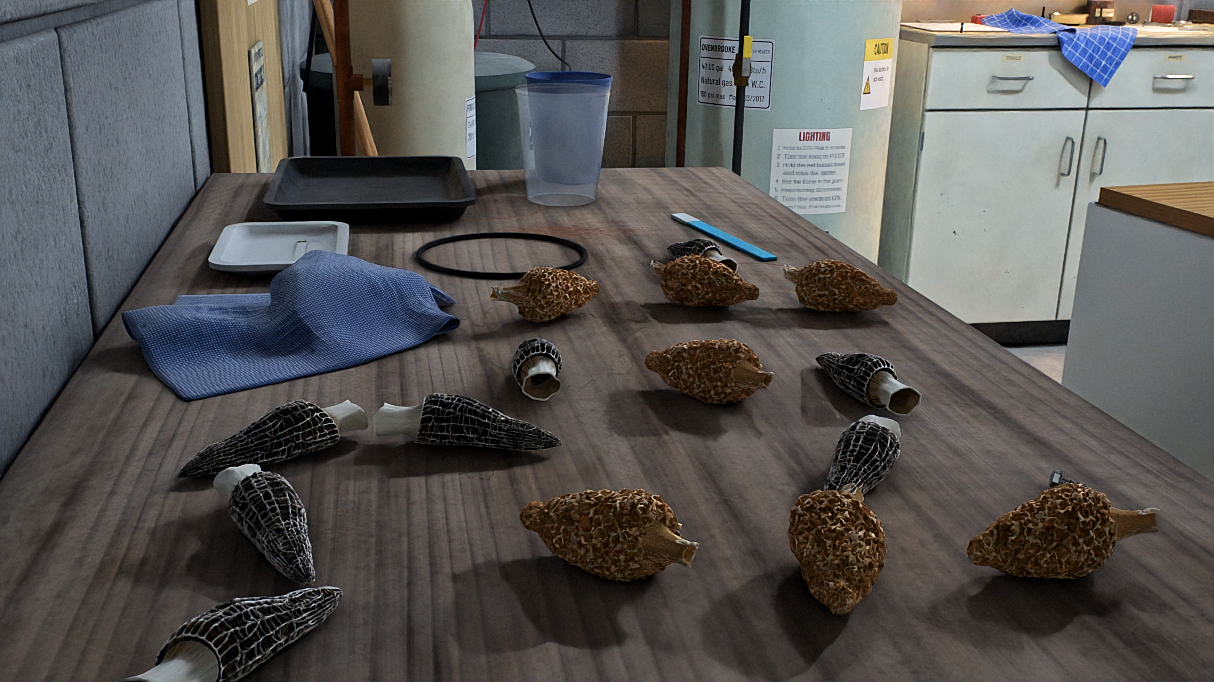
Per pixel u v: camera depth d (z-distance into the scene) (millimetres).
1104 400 1517
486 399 581
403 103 1862
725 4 2745
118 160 749
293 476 494
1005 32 3065
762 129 2787
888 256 3303
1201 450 1371
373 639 381
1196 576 430
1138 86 3138
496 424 515
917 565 433
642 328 693
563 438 537
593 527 407
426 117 1878
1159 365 1422
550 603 403
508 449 524
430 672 364
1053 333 3410
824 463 517
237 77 1224
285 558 411
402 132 1875
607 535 406
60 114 618
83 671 362
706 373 571
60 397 574
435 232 911
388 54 1837
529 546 441
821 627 392
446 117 1898
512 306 730
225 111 1126
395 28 1826
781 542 448
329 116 2166
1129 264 1457
